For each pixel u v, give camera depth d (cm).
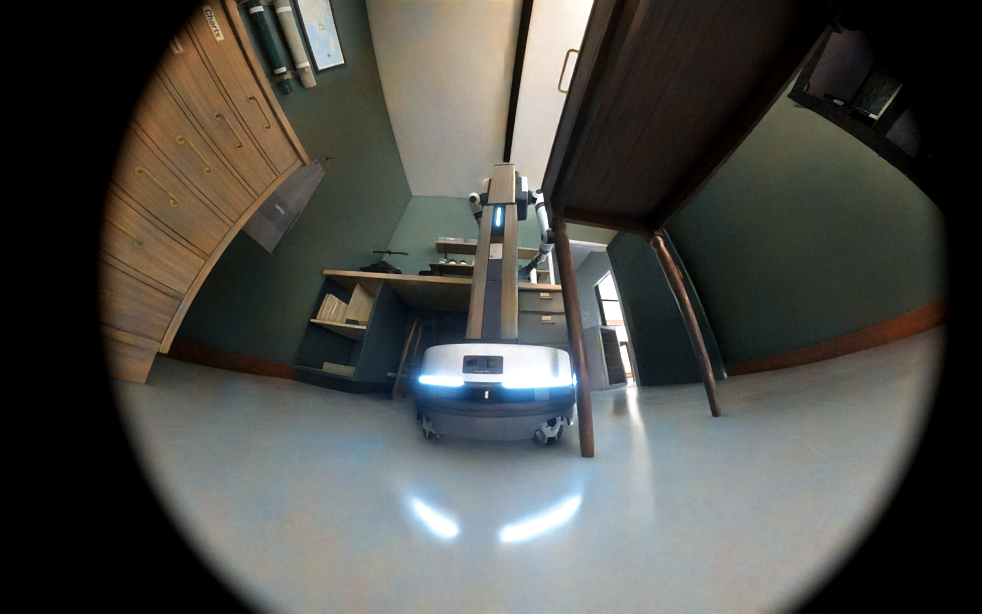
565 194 57.8
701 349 48.0
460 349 45.3
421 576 6.8
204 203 20.4
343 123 115.9
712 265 136.6
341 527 9.1
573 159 51.1
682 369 141.3
